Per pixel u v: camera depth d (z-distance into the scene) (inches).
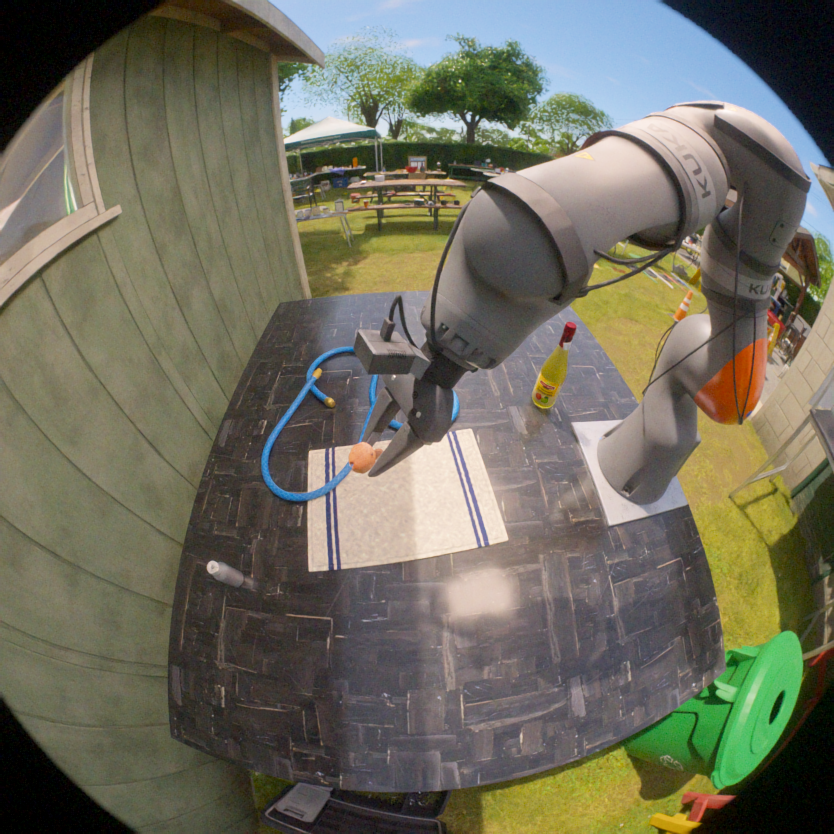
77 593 11.50
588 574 20.39
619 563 20.59
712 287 10.54
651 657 14.66
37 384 10.32
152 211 20.00
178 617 17.40
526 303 8.78
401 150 335.13
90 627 11.38
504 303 9.05
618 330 94.92
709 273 10.27
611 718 12.06
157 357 26.48
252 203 43.27
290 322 43.47
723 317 10.70
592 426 29.55
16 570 5.57
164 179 19.65
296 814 11.37
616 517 22.94
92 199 10.81
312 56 26.56
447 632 18.49
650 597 18.13
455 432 29.58
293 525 23.75
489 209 6.92
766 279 6.84
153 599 21.47
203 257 32.69
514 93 225.16
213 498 24.98
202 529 22.91
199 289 33.25
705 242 9.57
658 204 5.57
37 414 10.47
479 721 13.89
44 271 8.58
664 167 4.93
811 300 98.39
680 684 11.97
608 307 104.65
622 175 5.28
